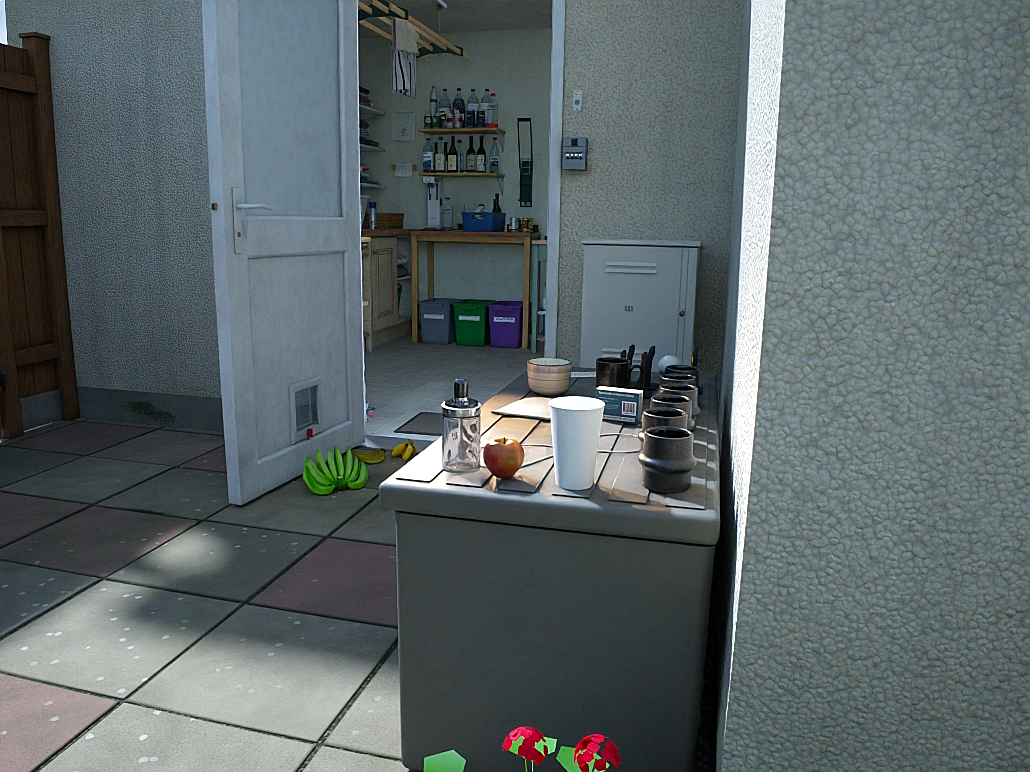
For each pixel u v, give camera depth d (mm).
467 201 6381
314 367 3023
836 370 915
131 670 1680
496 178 6283
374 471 3082
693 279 2722
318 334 3030
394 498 1257
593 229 3001
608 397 1659
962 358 877
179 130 3359
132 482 2889
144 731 1475
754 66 1589
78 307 3685
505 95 6129
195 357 3572
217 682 1647
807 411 933
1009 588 914
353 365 3276
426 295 6635
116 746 1428
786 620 992
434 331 6241
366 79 6383
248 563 2233
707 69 2781
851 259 886
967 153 833
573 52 2885
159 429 3643
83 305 3675
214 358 3546
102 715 1521
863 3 829
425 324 6246
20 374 3493
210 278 3468
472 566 1258
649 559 1180
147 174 3443
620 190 2946
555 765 1296
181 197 3422
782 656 1003
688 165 2866
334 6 2937
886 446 918
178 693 1603
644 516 1159
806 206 887
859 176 866
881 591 954
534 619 1249
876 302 888
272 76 2629
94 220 3563
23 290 3479
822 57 850
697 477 1306
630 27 2817
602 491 1240
